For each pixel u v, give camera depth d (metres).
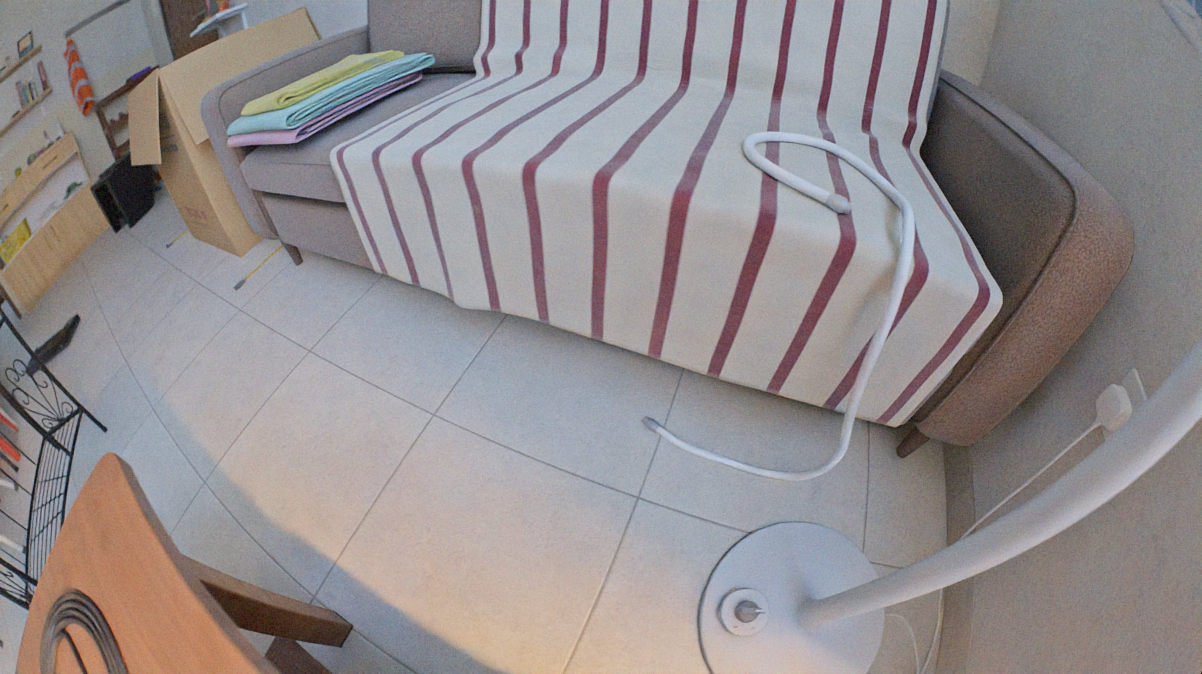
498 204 0.511
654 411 0.739
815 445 0.674
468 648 0.466
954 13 0.533
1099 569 0.161
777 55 0.603
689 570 0.545
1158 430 0.061
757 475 0.644
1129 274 0.213
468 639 0.475
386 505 0.612
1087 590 0.165
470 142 0.514
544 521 0.604
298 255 1.064
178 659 0.108
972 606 0.364
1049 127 0.375
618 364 0.814
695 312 0.509
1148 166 0.149
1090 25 0.179
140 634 0.107
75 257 1.450
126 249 1.359
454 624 0.489
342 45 0.861
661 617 0.499
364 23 1.153
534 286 0.595
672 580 0.536
